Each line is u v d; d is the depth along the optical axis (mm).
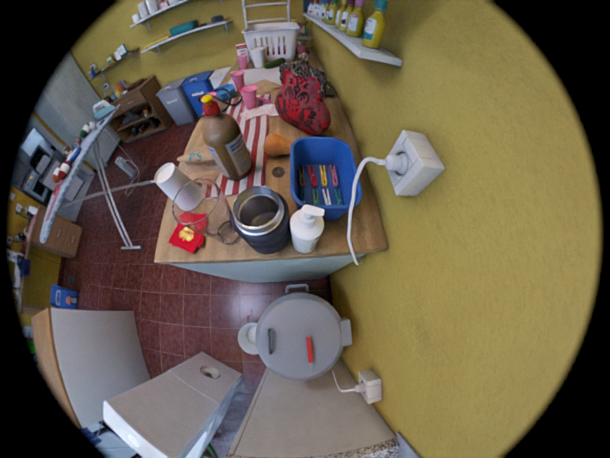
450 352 176
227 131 288
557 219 54
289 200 413
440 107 173
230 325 1070
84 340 460
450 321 189
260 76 689
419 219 268
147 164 1594
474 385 116
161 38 862
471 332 148
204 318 1072
